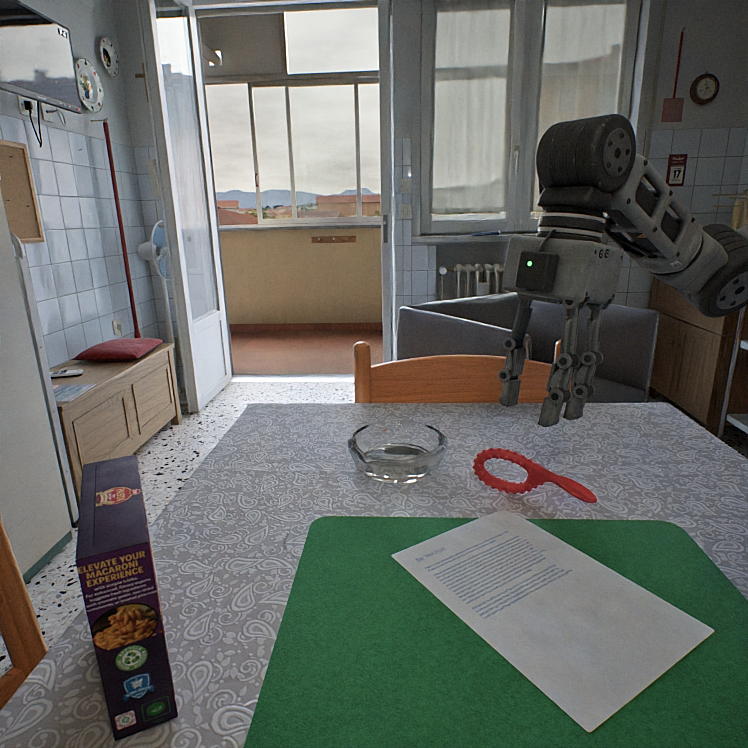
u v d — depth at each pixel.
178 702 0.346
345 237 4.931
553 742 0.311
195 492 0.610
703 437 0.723
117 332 2.922
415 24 2.848
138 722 0.322
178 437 2.731
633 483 0.610
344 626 0.403
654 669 0.358
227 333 3.669
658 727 0.318
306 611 0.420
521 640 0.385
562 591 0.434
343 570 0.467
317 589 0.444
